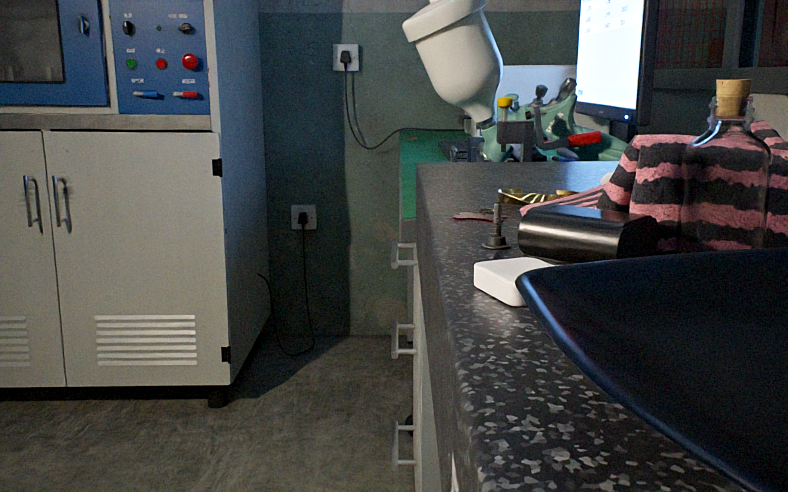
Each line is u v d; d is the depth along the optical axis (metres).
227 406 2.175
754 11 1.615
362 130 2.598
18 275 2.033
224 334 2.060
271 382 2.337
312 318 2.741
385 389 2.279
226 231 2.025
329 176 2.633
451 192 0.678
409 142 2.076
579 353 0.203
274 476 1.800
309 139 2.607
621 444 0.218
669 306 0.288
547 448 0.215
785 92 1.422
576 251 0.379
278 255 2.694
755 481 0.140
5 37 2.513
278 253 2.692
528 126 1.052
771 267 0.313
